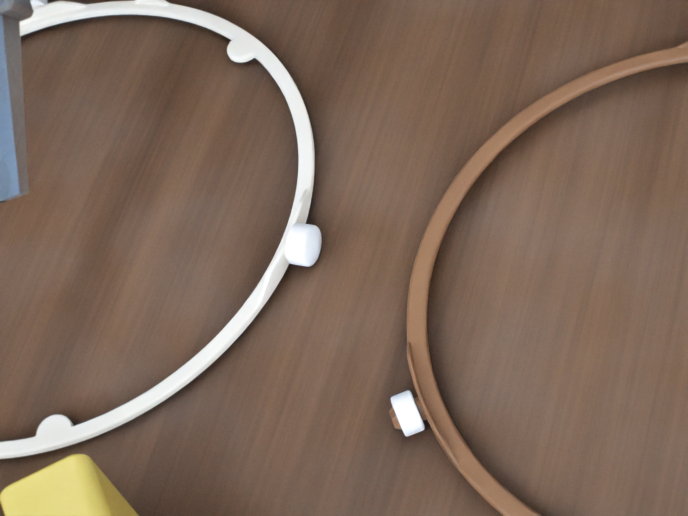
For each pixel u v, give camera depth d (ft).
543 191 1.753
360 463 1.603
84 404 1.739
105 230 1.889
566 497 1.519
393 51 1.945
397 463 1.592
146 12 2.089
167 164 1.928
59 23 2.147
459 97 1.871
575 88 1.798
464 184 1.754
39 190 1.959
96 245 1.878
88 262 1.865
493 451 1.572
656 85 1.804
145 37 2.081
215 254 1.821
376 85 1.917
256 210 1.845
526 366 1.622
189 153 1.929
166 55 2.048
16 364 1.799
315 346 1.706
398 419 1.577
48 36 2.136
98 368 1.764
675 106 1.778
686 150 1.736
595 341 1.618
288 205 1.837
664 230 1.679
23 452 1.699
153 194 1.904
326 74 1.950
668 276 1.642
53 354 1.793
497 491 1.513
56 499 1.435
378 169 1.835
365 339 1.695
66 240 1.896
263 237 1.818
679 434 1.527
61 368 1.778
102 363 1.767
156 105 1.996
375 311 1.714
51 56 2.109
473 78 1.883
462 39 1.927
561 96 1.796
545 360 1.620
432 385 1.607
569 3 1.919
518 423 1.584
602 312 1.637
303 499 1.594
